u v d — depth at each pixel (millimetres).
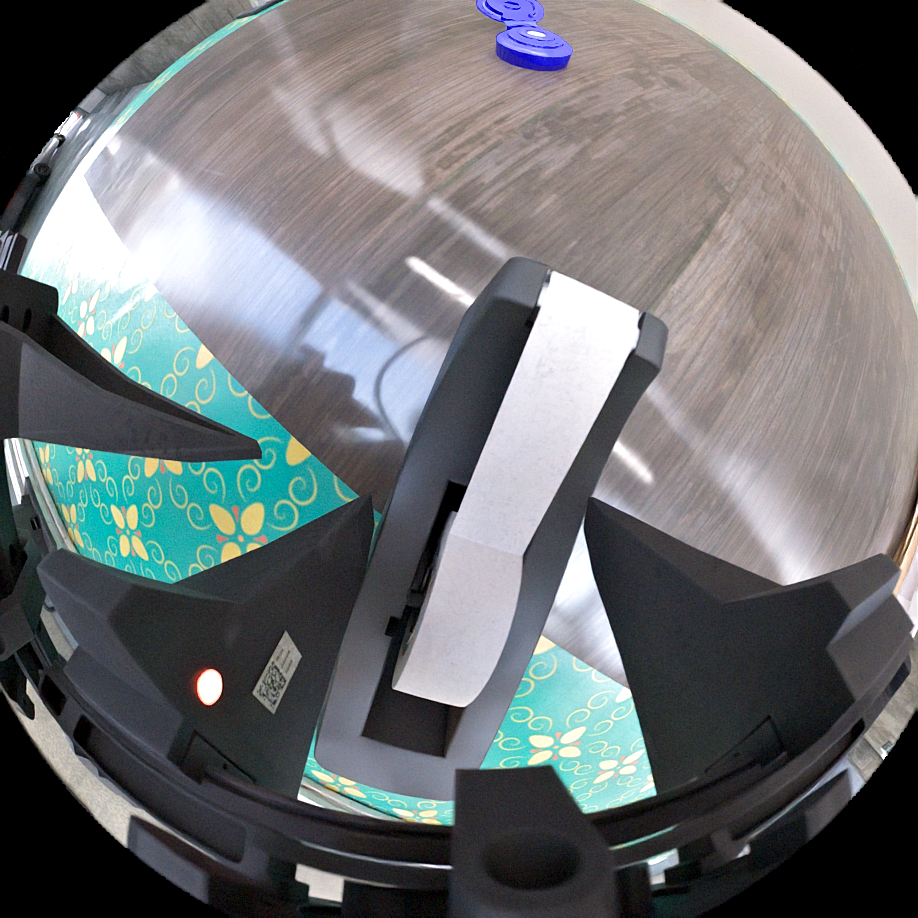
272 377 129
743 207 121
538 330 66
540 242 125
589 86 113
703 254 125
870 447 135
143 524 136
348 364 129
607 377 69
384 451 133
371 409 131
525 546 89
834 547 142
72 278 117
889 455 136
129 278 122
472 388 89
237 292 125
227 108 109
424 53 109
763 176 117
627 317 65
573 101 115
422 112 116
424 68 111
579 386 71
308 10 89
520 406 74
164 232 119
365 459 133
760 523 138
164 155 111
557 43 90
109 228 115
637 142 118
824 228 118
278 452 133
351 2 91
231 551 137
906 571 135
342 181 121
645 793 162
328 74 110
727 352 129
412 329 128
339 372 129
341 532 76
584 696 146
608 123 117
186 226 120
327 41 103
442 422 95
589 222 124
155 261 121
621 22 96
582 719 148
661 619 60
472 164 121
